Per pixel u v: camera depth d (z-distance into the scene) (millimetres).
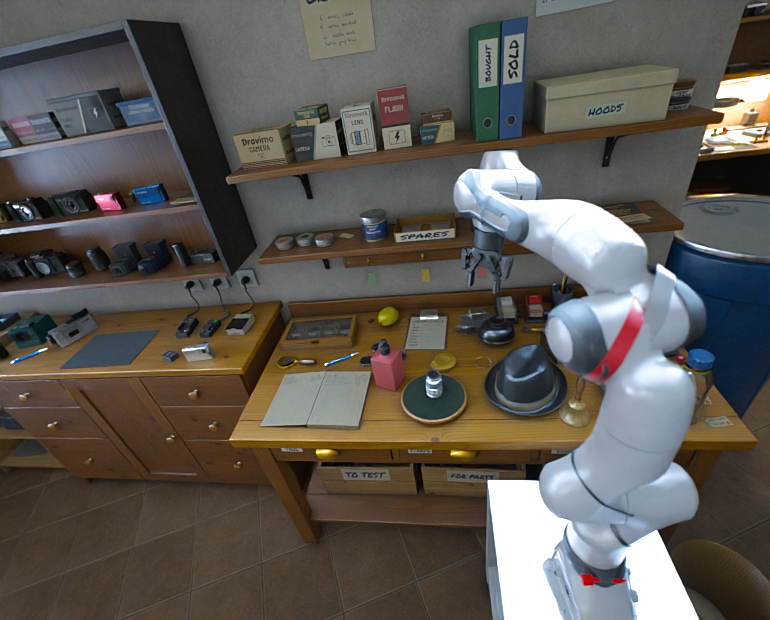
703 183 2828
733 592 1234
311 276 1656
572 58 1111
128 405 1623
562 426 1089
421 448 1138
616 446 564
